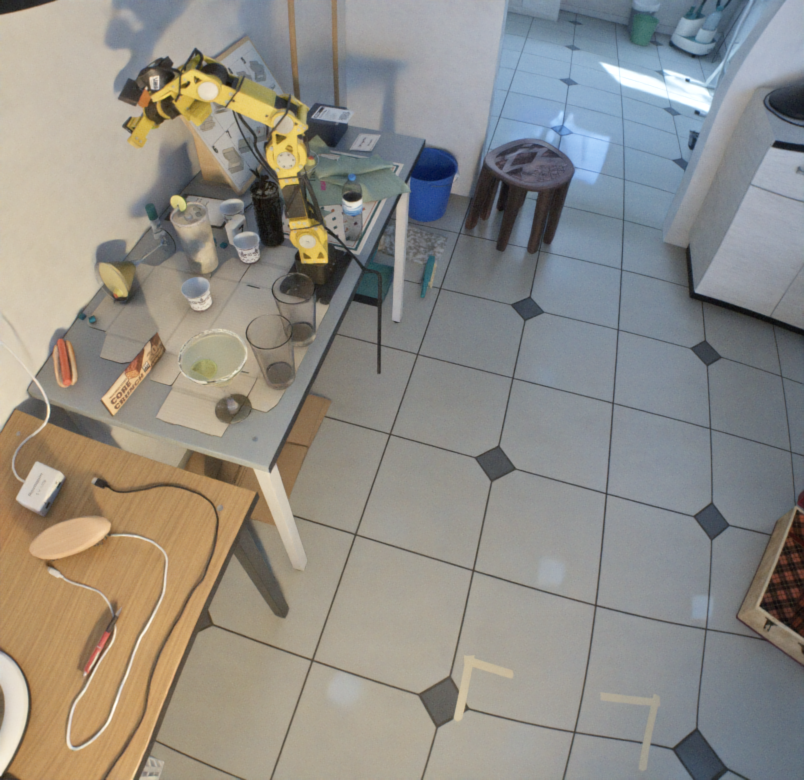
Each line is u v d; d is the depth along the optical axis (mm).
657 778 1364
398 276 2094
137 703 775
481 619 1640
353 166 1561
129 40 1079
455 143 2616
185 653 837
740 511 1858
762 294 2225
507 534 1797
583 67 3908
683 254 2646
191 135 1470
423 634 1611
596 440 2014
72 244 1143
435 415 2054
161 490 990
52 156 986
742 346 2312
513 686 1531
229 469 1872
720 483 1923
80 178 1097
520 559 1750
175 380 1128
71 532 888
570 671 1556
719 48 4147
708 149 2216
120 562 909
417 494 1867
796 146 1686
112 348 1171
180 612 868
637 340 2303
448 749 1427
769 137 1738
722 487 1913
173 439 1052
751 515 1848
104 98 1074
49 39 908
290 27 1713
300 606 1645
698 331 2348
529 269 2531
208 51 1393
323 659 1561
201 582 896
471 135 2559
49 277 1098
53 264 1099
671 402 2124
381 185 1533
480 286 2457
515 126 3268
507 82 3628
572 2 4717
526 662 1571
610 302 2426
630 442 2013
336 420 2027
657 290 2484
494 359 2219
